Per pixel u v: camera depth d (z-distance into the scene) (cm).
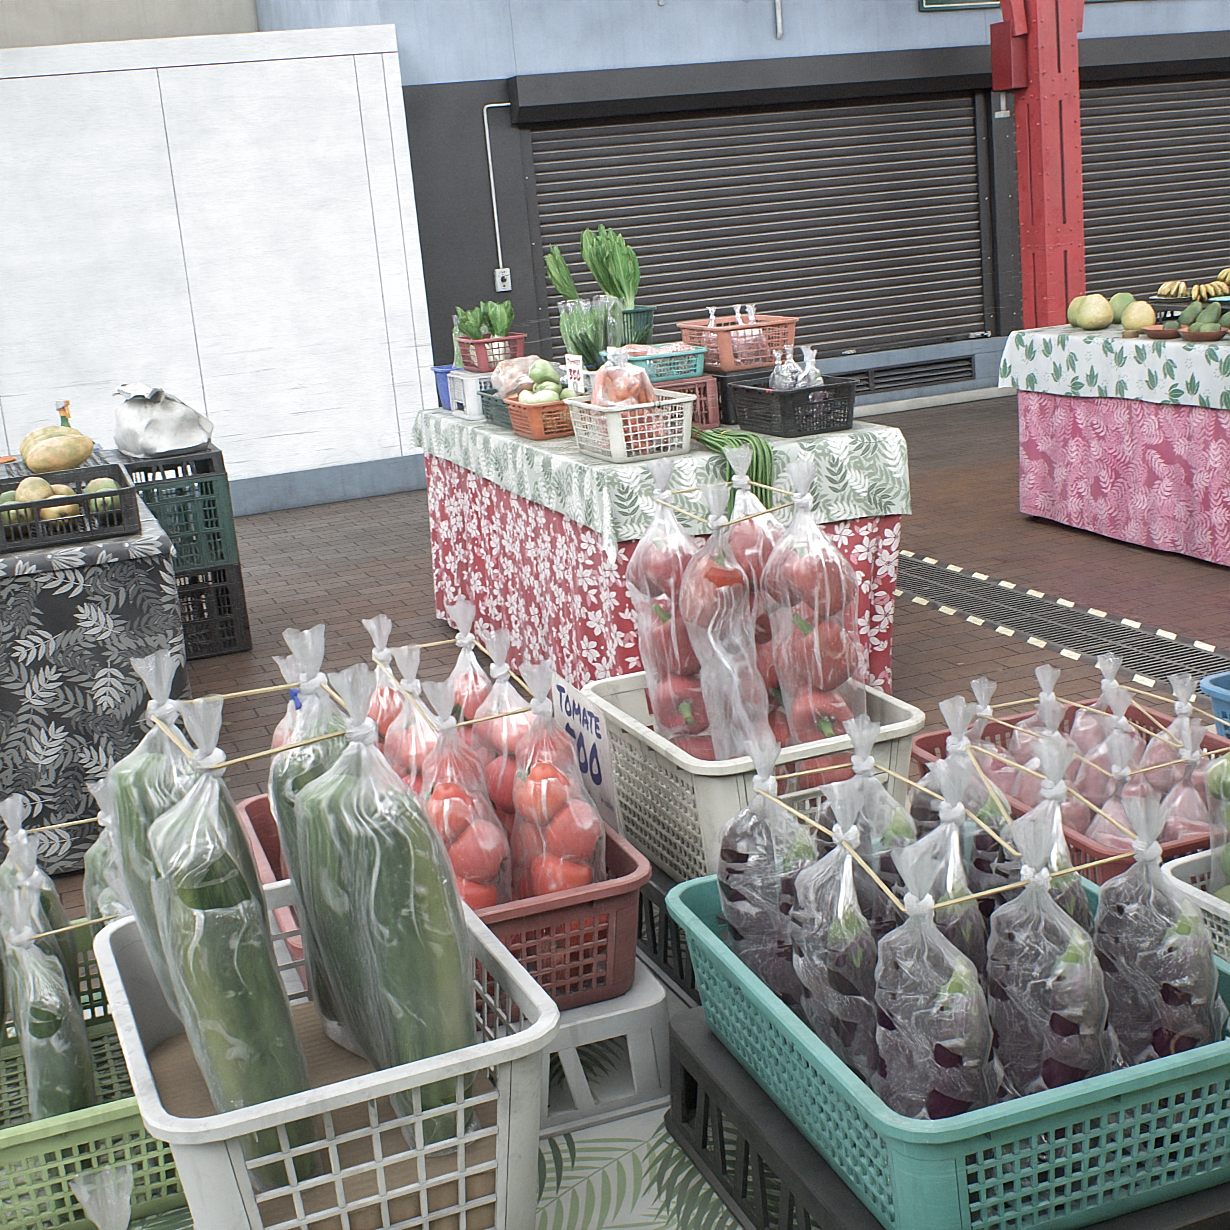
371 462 1054.7
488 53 1068.4
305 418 1036.6
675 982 168.9
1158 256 1281.6
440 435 661.5
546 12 1076.1
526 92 1061.4
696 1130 138.0
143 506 508.3
